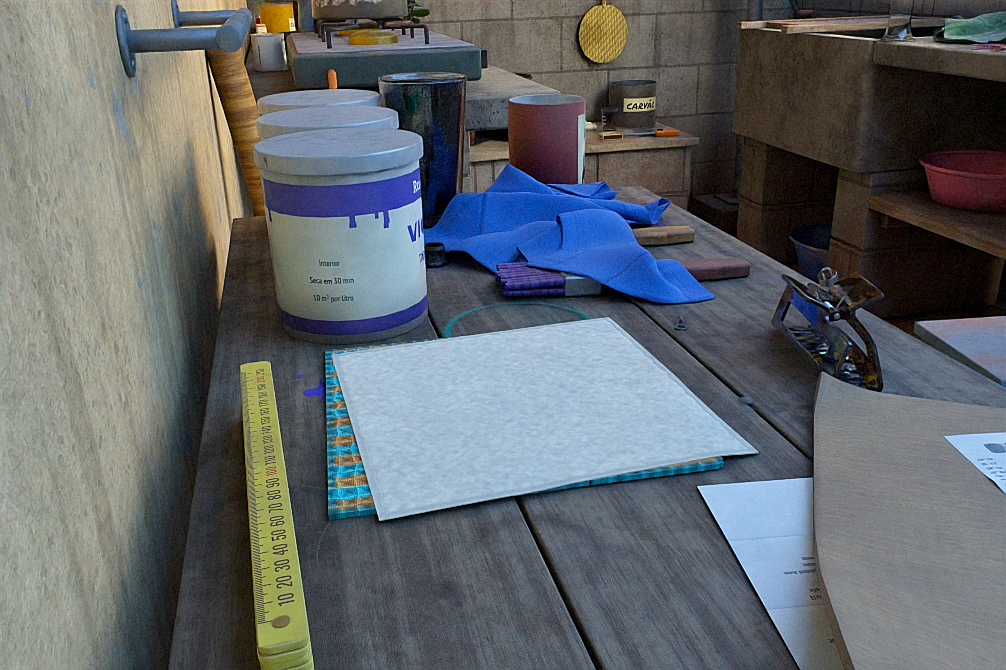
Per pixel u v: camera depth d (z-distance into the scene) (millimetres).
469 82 1663
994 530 374
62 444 296
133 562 379
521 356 559
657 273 657
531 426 474
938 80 2423
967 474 416
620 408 491
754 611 339
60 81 351
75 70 379
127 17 513
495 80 1684
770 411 490
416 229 600
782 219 3128
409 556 376
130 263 450
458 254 781
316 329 592
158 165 586
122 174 457
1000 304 2767
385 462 442
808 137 2673
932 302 2698
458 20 3404
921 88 2419
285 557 322
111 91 454
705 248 777
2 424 242
